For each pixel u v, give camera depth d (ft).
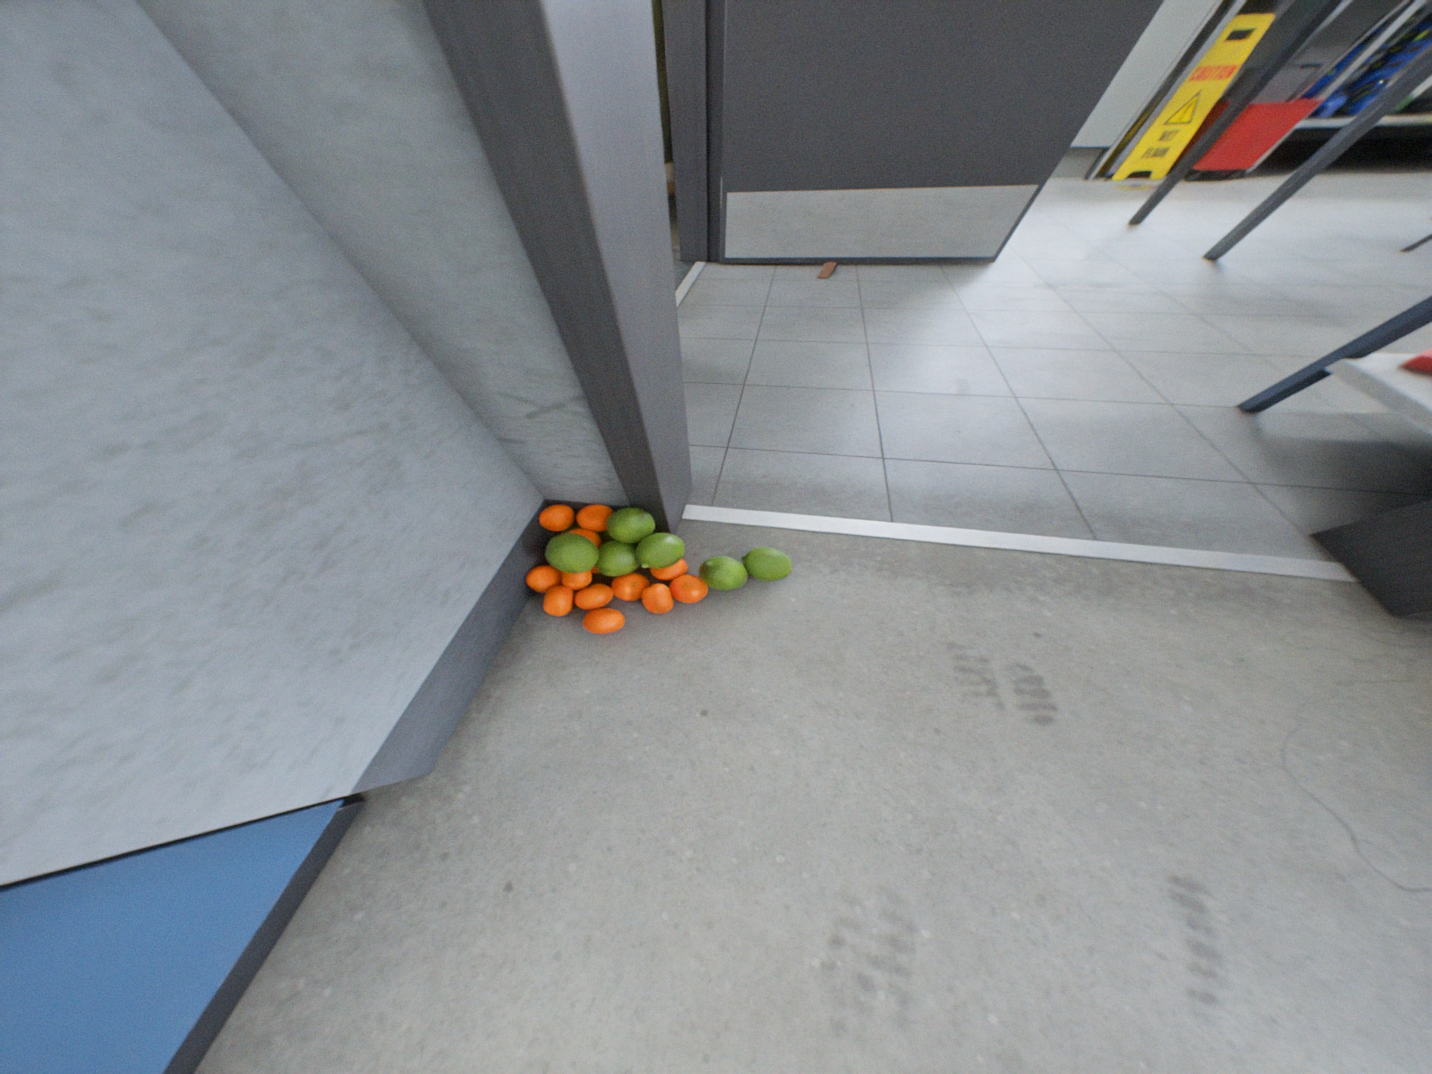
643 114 0.712
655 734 1.327
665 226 0.941
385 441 0.914
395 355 0.899
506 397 1.085
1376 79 5.744
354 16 0.469
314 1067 0.898
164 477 0.581
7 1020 0.587
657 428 1.209
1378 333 1.882
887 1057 0.875
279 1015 0.951
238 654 0.710
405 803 1.226
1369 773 1.177
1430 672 1.356
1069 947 0.972
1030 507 1.927
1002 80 3.031
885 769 1.234
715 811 1.181
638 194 0.755
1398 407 1.783
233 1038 0.931
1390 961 0.936
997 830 1.125
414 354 0.946
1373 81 5.736
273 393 0.690
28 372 0.459
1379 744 1.224
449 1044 0.912
